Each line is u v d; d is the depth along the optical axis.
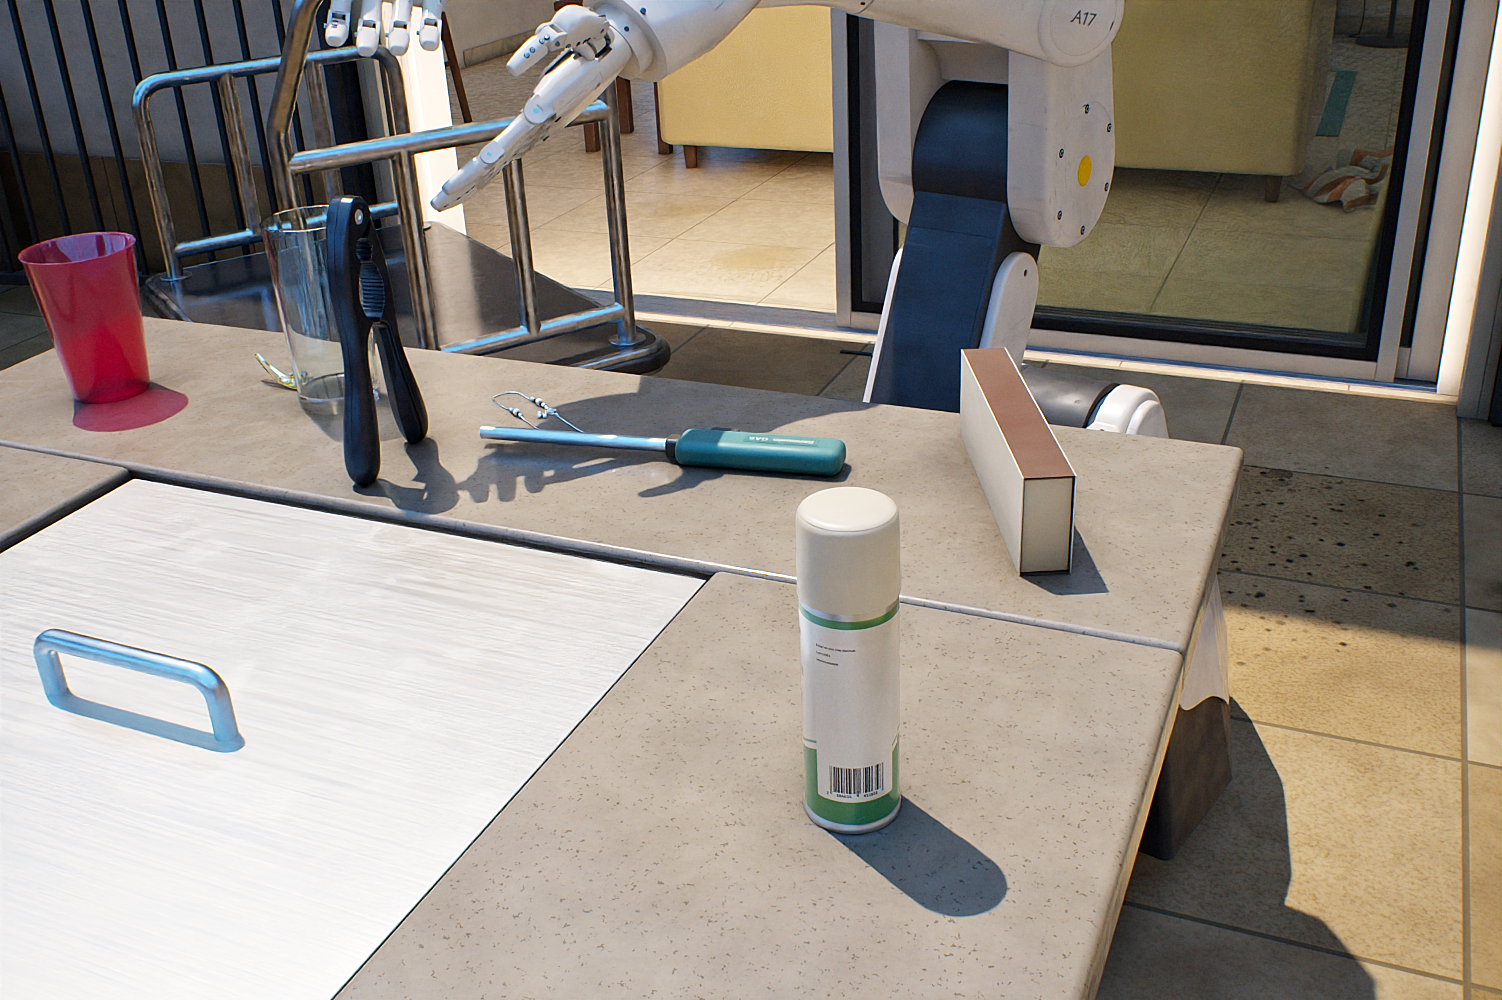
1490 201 2.654
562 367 1.171
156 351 1.257
